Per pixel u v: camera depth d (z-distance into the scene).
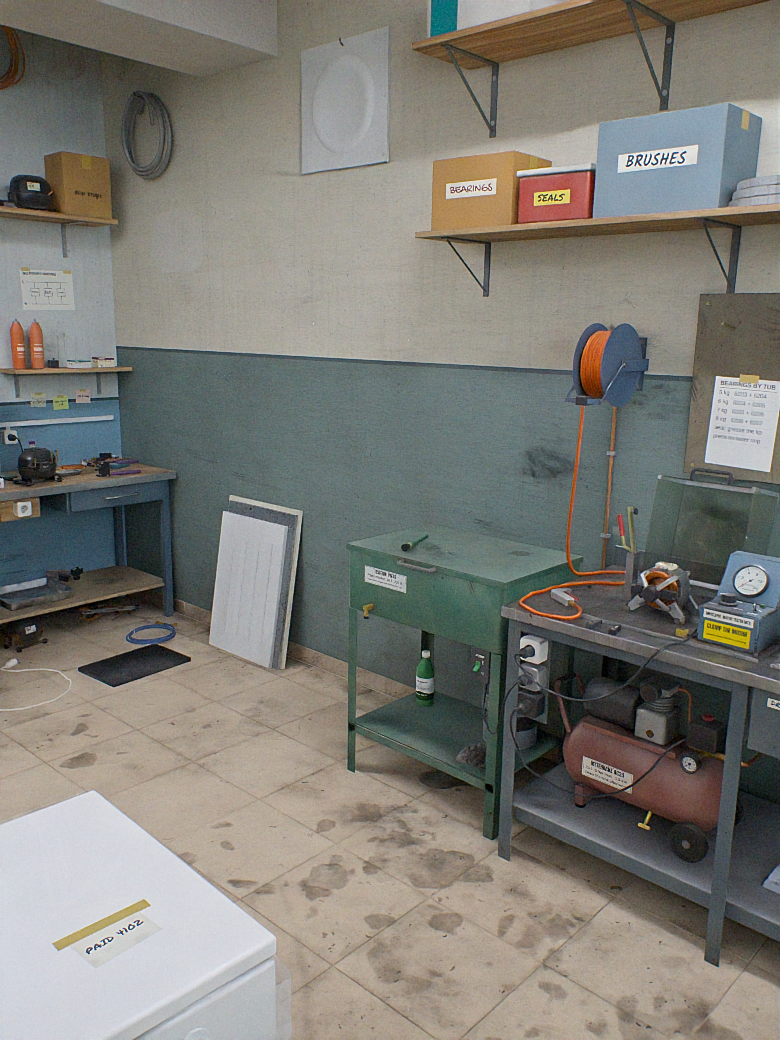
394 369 3.800
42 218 4.686
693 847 2.542
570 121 3.077
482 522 3.601
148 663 4.412
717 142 2.495
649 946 2.491
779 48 2.600
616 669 3.228
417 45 3.066
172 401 4.962
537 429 3.355
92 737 3.671
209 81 4.335
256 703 4.021
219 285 4.523
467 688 3.792
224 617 4.658
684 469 2.968
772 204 2.393
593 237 3.083
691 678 2.337
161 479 4.947
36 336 4.769
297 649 4.540
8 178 4.670
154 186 4.770
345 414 4.044
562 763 3.130
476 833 3.023
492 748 2.919
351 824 3.063
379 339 3.833
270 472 4.472
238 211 4.336
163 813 3.114
